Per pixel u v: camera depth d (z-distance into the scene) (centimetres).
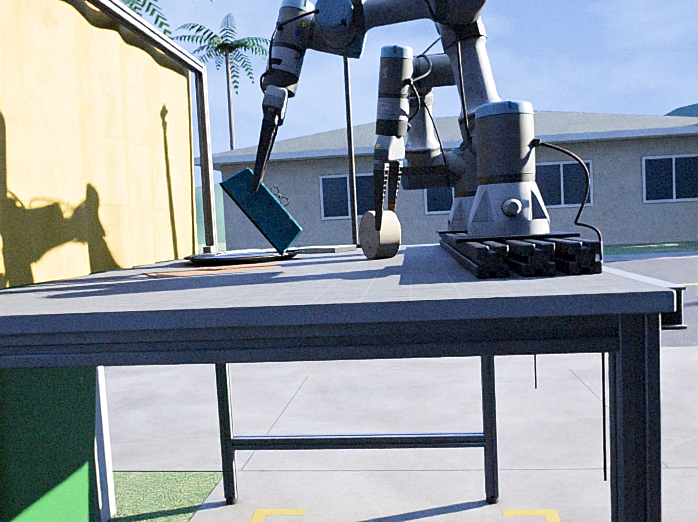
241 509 194.0
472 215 97.3
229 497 198.6
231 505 197.2
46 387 138.5
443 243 154.8
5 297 84.3
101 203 135.8
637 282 64.2
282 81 107.6
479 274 76.3
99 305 68.8
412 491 200.7
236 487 199.5
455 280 76.0
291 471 222.3
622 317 58.4
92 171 133.0
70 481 149.6
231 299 68.0
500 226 92.9
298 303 61.6
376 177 118.3
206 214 193.2
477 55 105.7
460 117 108.1
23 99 108.6
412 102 145.9
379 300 60.6
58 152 117.2
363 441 191.5
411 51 116.9
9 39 104.5
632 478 59.4
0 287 99.6
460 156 149.4
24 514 131.3
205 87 191.2
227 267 122.2
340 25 96.1
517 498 191.6
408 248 166.8
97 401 187.9
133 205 150.7
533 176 95.6
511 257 88.0
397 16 98.4
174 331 63.1
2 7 102.7
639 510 60.4
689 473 202.2
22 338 64.9
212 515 190.8
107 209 137.2
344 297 64.6
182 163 181.8
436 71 122.7
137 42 154.5
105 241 136.4
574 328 59.0
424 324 60.4
